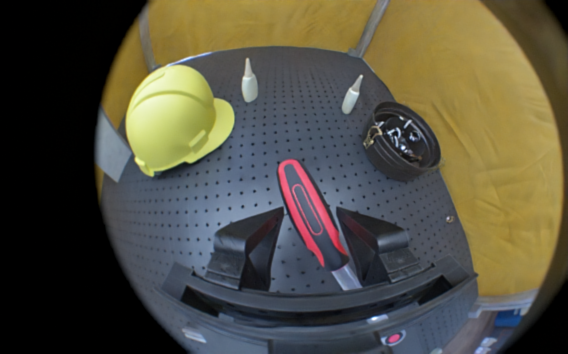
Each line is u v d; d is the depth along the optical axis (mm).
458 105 331
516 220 182
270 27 434
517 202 188
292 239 209
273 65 430
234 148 248
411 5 345
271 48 500
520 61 128
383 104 376
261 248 82
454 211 357
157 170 120
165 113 103
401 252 65
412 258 60
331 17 486
